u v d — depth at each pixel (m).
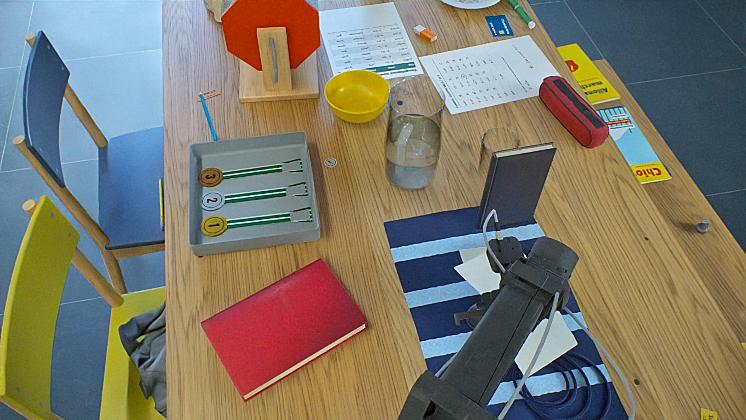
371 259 1.164
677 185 1.673
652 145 1.764
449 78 1.479
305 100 1.430
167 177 1.285
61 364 1.831
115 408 1.289
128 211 1.604
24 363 1.017
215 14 1.574
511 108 1.417
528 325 0.715
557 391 1.005
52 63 1.500
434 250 1.173
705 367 1.036
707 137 2.415
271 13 1.297
